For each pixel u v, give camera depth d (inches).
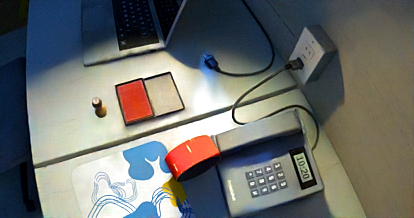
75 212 21.49
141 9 32.37
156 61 29.67
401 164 18.05
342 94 23.43
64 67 28.40
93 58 28.48
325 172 25.25
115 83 27.97
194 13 33.61
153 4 32.58
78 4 33.24
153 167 24.09
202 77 29.18
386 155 19.59
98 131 25.34
